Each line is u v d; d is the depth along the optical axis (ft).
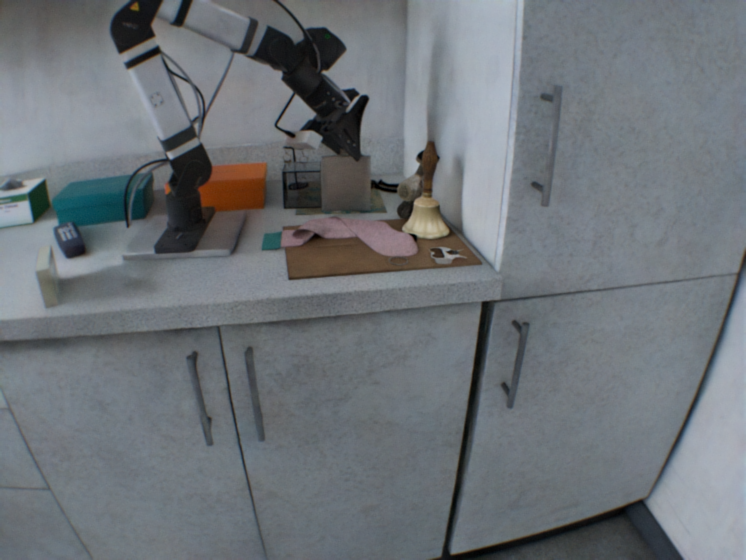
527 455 3.216
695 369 3.282
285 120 3.779
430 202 2.817
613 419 3.274
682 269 2.798
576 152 2.299
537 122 2.192
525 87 2.106
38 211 3.196
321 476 2.891
